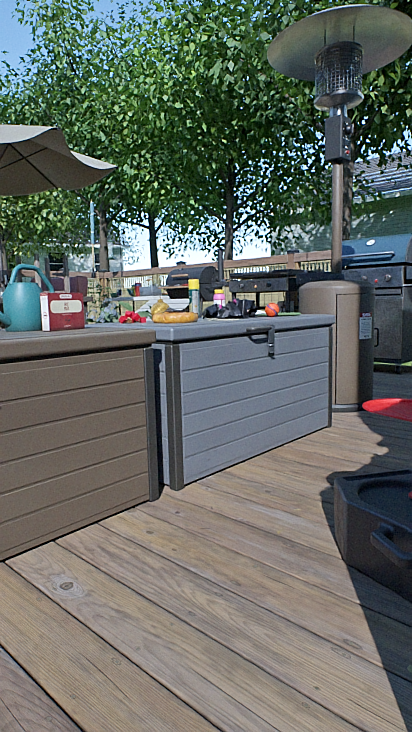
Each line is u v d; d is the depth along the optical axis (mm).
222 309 2176
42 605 1080
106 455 1468
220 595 1099
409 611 1027
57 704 824
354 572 1178
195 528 1428
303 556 1257
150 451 1598
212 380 1799
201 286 5621
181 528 1440
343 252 4314
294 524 1437
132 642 954
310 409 2338
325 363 2415
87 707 804
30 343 1250
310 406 2336
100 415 1441
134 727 764
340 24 2681
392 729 748
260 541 1341
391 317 4049
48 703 814
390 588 1099
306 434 2385
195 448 1758
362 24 2683
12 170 5258
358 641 943
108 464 1476
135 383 1530
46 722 778
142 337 1522
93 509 1448
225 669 878
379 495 1272
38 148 4840
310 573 1179
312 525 1427
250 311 2220
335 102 2747
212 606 1061
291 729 753
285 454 2085
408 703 795
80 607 1069
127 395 1510
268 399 2073
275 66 2968
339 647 927
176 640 957
